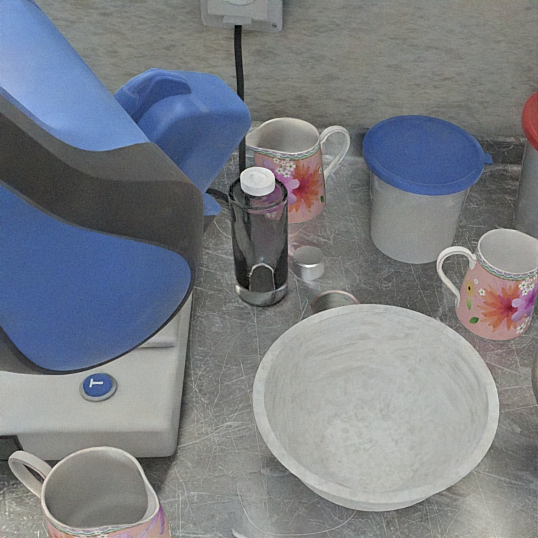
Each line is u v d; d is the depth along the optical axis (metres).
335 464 0.691
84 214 0.224
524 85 0.954
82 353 0.266
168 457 0.671
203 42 0.858
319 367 0.710
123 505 0.631
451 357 0.703
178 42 0.854
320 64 0.897
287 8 0.842
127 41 0.846
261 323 0.786
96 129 0.248
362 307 0.702
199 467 0.670
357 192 0.945
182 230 0.266
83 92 0.258
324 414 0.715
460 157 0.822
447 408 0.716
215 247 0.846
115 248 0.242
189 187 0.271
